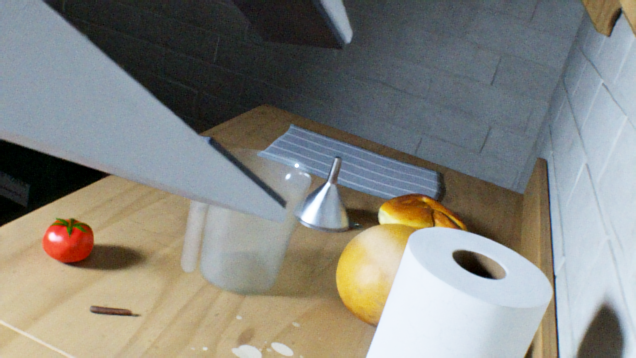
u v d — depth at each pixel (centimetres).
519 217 129.1
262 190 12.8
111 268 76.7
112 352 63.4
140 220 89.1
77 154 8.4
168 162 10.1
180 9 211.9
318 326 76.8
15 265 72.1
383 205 107.8
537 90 184.6
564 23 177.7
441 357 45.3
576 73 143.3
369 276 75.5
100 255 78.6
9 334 61.8
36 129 7.8
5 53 7.2
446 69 190.9
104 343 64.3
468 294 43.5
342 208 102.8
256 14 14.7
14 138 8.8
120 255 79.8
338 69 201.1
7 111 7.4
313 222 100.5
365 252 77.3
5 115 7.4
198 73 216.1
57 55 7.8
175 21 213.6
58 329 64.4
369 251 77.1
